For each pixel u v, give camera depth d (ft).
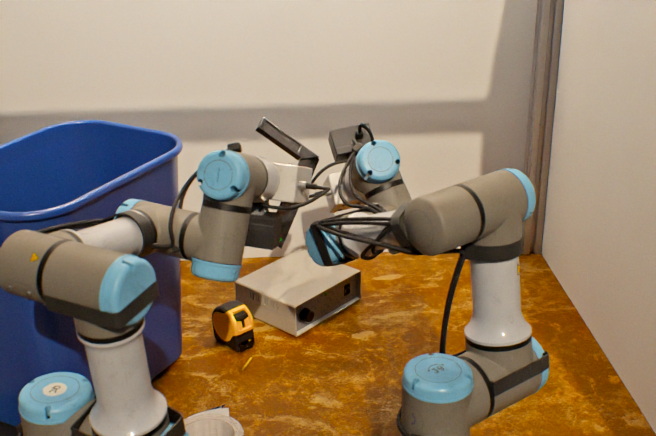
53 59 5.867
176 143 4.909
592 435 4.725
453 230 3.804
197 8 5.816
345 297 5.908
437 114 6.222
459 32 6.014
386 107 6.173
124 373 3.513
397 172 4.657
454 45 6.045
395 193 4.607
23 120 6.005
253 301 5.729
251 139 6.184
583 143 5.618
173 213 4.013
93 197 4.301
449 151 6.334
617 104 5.062
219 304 5.941
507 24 6.020
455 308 5.882
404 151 6.307
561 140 6.025
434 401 3.928
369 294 6.050
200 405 4.970
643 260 4.797
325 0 5.862
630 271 4.973
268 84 6.045
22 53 5.836
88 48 5.858
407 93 6.147
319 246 4.379
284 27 5.908
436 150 6.324
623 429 4.768
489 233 3.994
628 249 4.989
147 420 3.631
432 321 5.740
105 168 5.309
